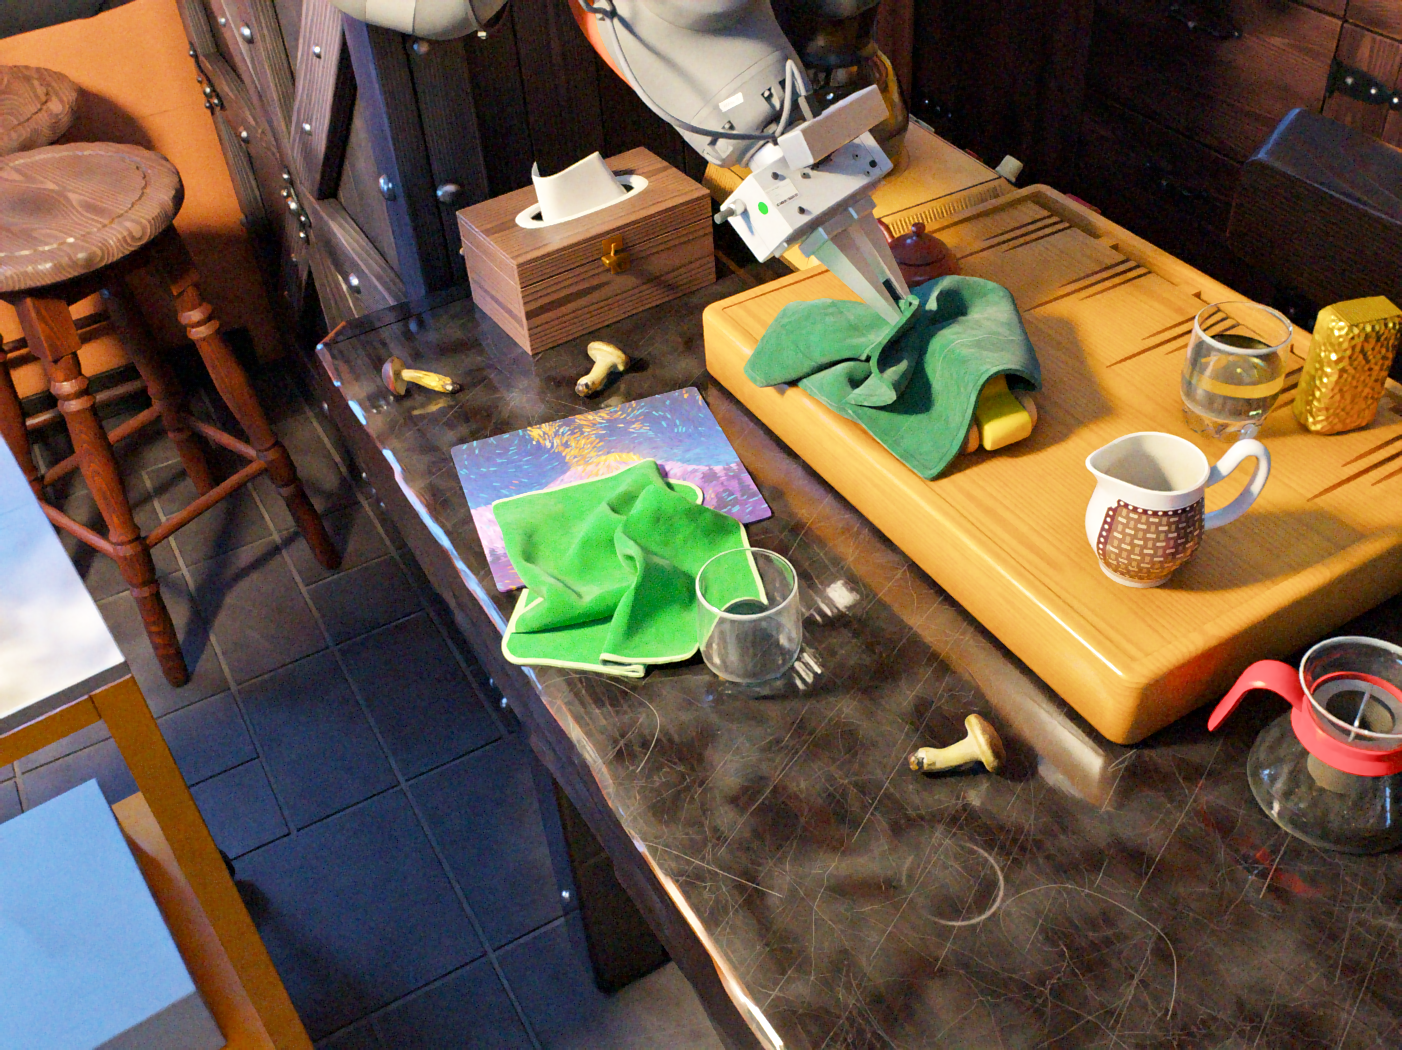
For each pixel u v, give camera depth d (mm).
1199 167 2343
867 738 913
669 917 878
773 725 926
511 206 1290
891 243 1158
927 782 883
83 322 2350
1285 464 1000
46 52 2157
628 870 922
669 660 964
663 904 871
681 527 1042
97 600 2164
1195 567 923
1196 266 2435
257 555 2221
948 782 882
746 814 873
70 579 1027
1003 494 990
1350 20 2009
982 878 827
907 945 796
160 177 1769
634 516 1029
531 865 1742
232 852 1784
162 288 1826
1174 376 1088
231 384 1926
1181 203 2411
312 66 1505
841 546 1055
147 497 2351
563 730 941
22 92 2005
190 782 1876
